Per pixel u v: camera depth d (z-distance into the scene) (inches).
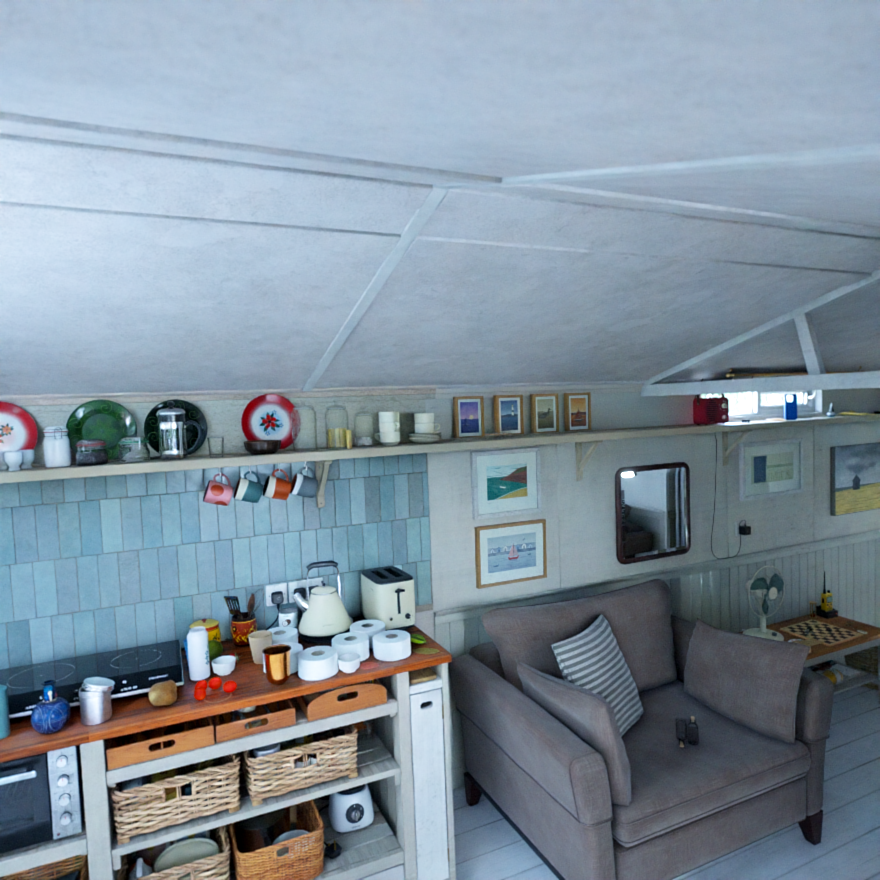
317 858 86.40
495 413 119.35
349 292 72.32
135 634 96.16
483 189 56.17
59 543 91.71
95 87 23.43
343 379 102.68
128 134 34.61
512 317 87.46
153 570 96.90
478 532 119.09
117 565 94.84
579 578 130.56
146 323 72.17
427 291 75.20
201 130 32.81
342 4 12.55
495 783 104.66
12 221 50.18
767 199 44.08
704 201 49.76
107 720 76.41
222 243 57.83
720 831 91.37
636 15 11.84
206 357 84.77
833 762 123.56
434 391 114.85
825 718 99.26
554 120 22.44
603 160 31.52
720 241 74.04
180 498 98.12
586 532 130.90
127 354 79.85
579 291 82.15
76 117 31.85
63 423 91.48
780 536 155.34
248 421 101.12
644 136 24.08
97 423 92.72
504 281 75.74
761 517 152.33
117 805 75.97
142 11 14.04
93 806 74.31
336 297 73.07
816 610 155.95
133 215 51.90
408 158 37.54
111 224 52.51
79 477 85.02
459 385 115.91
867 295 101.49
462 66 16.37
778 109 18.13
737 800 91.01
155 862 83.32
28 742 71.90
